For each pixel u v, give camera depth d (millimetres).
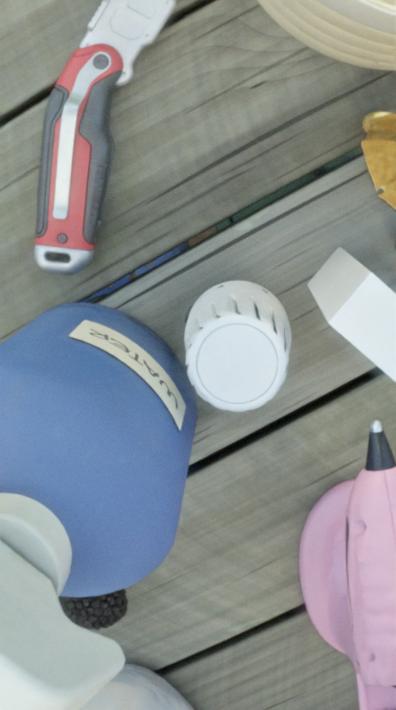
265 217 398
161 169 395
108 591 277
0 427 253
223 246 402
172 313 411
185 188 397
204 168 394
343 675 453
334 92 382
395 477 297
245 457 426
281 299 406
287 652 451
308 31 343
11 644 180
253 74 382
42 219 385
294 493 429
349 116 384
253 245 401
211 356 327
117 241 404
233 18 376
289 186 671
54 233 386
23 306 414
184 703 442
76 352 307
